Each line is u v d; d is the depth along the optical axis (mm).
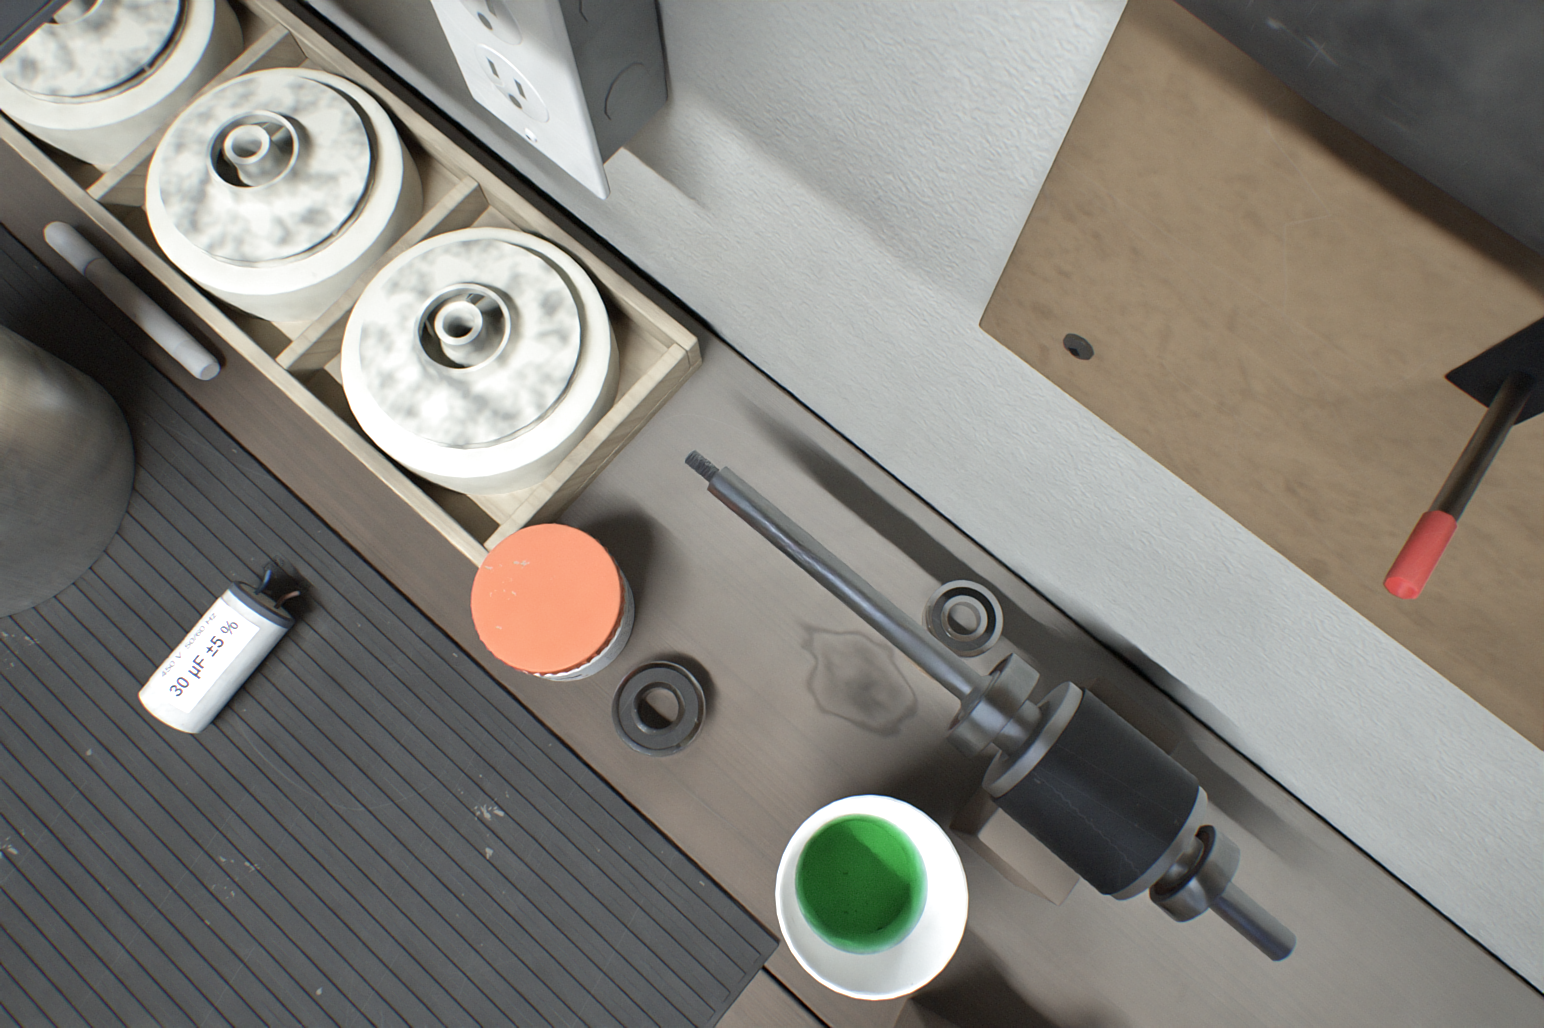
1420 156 95
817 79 310
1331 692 394
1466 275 182
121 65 558
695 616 533
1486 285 181
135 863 500
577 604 479
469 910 493
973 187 298
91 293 583
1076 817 397
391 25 552
